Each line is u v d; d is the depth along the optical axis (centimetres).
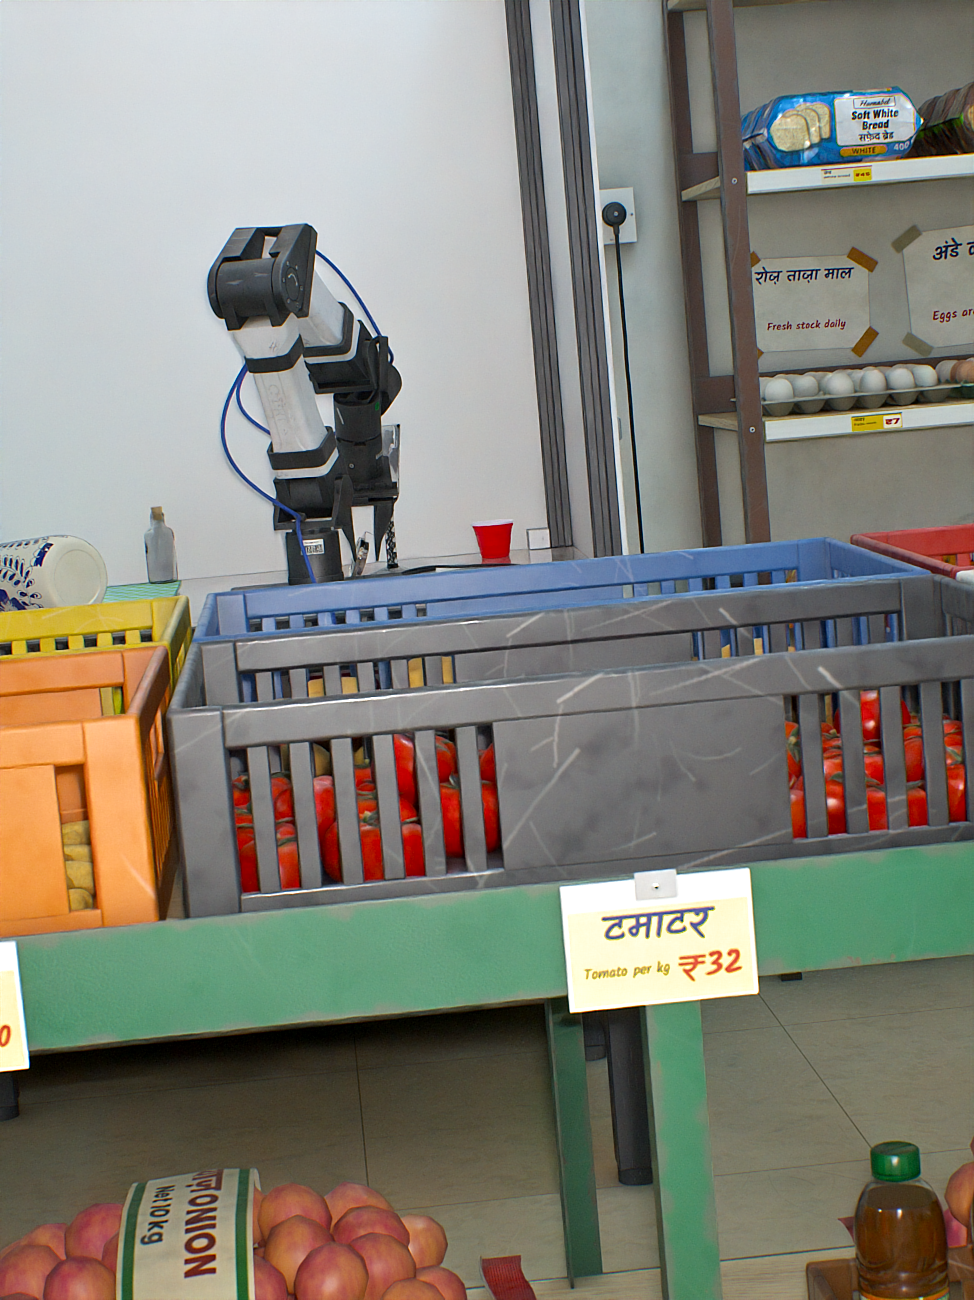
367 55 340.4
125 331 342.3
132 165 339.9
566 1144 227.3
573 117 284.6
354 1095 345.3
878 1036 352.0
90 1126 341.4
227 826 146.8
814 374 399.6
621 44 413.0
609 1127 322.1
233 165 340.8
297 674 181.1
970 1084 327.1
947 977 379.5
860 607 183.4
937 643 148.8
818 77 416.0
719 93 369.5
